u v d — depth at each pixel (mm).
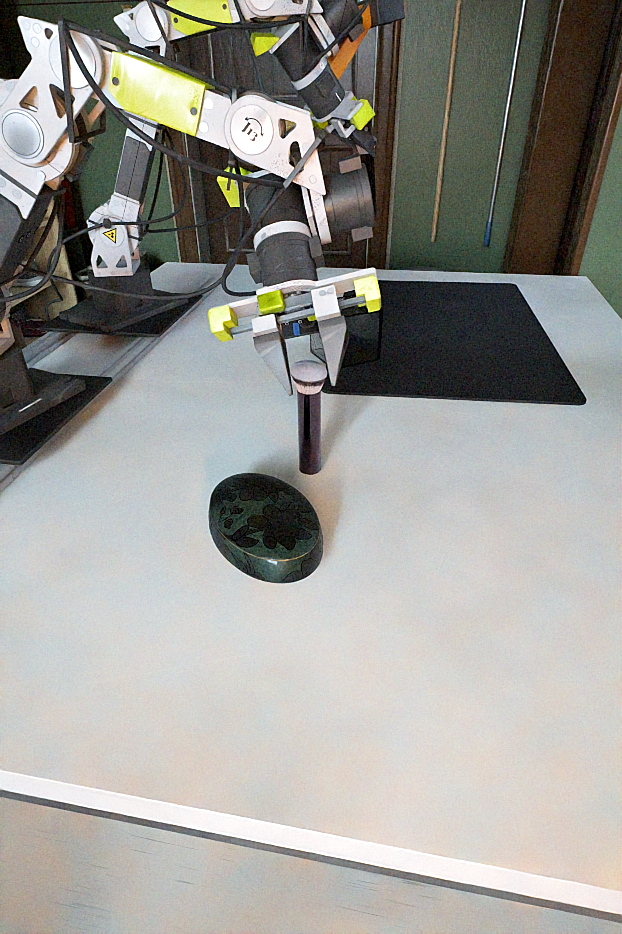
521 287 1127
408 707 369
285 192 531
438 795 323
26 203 520
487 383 758
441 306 1025
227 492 500
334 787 328
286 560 440
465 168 2687
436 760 340
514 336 898
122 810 339
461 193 2749
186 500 558
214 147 2968
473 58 2449
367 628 423
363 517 532
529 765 337
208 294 1109
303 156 484
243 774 335
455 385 755
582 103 2378
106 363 842
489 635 416
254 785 329
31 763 342
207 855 716
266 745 349
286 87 2777
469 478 583
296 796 324
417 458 615
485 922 654
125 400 741
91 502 558
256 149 484
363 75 2703
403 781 330
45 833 740
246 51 2718
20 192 516
